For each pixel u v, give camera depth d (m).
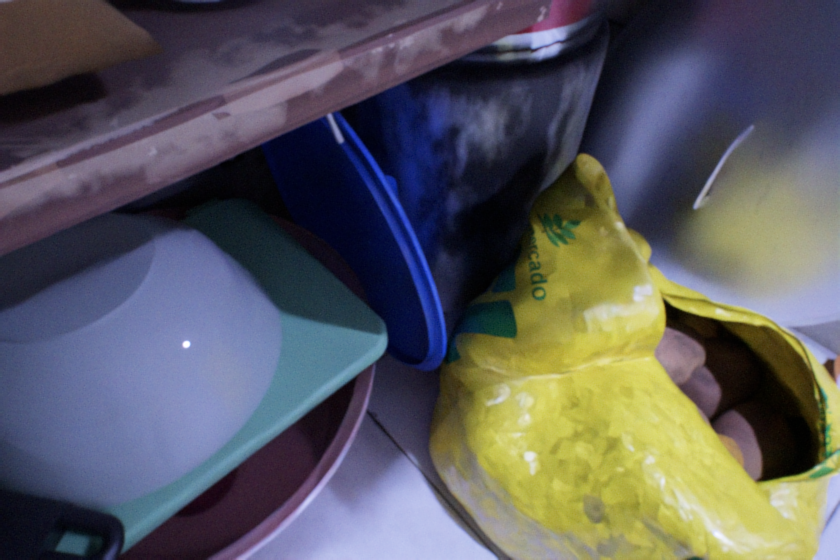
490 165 0.405
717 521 0.285
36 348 0.350
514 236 0.479
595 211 0.377
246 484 0.429
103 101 0.153
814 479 0.315
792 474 0.395
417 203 0.444
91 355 0.347
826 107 0.383
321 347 0.354
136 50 0.142
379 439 0.456
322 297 0.381
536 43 0.348
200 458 0.304
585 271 0.366
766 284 0.464
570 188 0.388
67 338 0.355
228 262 0.402
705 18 0.424
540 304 0.355
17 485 0.293
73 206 0.145
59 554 0.259
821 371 0.345
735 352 0.419
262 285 0.388
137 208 0.463
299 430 0.460
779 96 0.400
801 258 0.434
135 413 0.321
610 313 0.351
